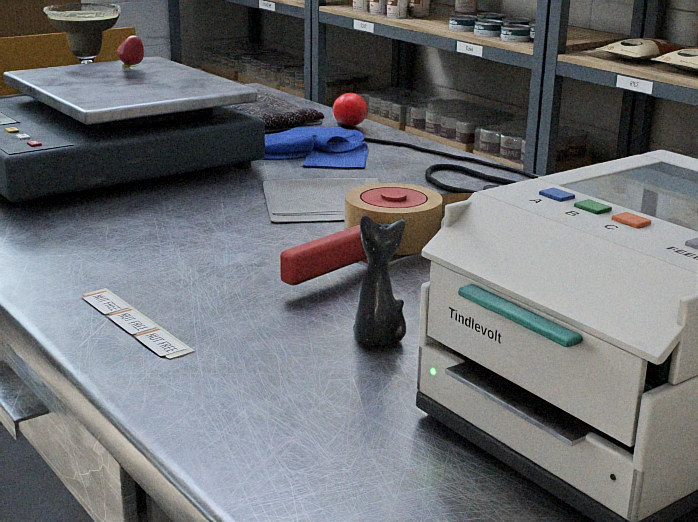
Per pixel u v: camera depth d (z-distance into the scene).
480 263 0.693
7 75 1.434
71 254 1.082
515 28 2.933
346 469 0.706
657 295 0.604
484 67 3.663
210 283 1.014
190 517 0.679
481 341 0.698
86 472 0.910
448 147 1.521
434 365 0.747
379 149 1.504
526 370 0.667
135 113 1.266
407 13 3.481
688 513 0.665
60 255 1.079
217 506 0.663
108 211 1.217
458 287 0.706
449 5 3.701
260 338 0.899
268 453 0.724
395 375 0.838
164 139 1.291
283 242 1.127
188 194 1.284
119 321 0.922
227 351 0.874
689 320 0.582
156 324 0.919
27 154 1.193
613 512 0.631
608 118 3.254
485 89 3.683
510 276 0.671
